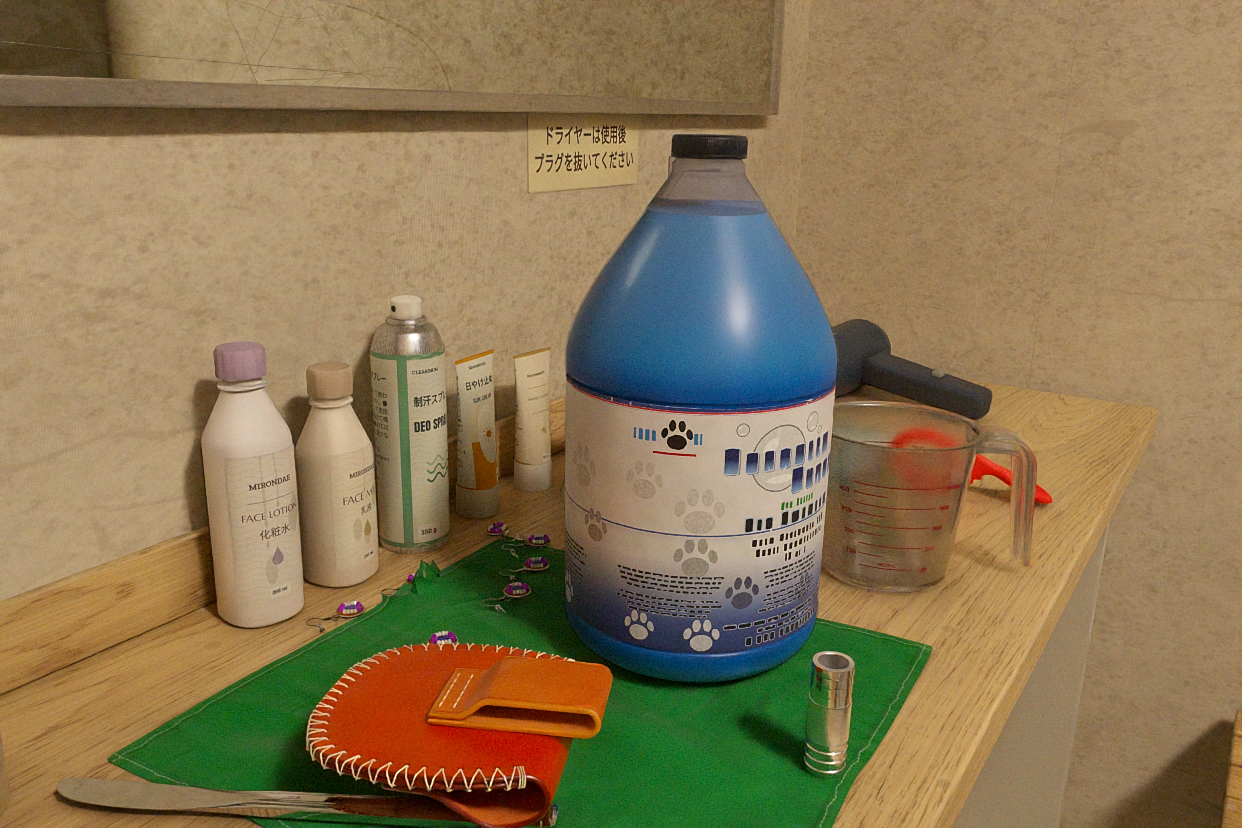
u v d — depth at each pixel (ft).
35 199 1.725
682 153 1.744
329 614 2.094
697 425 1.668
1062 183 3.781
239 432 1.921
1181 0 3.455
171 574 2.029
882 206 4.163
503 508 2.663
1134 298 3.737
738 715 1.770
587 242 3.102
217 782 1.565
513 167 2.752
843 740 1.585
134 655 1.924
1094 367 3.864
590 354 1.745
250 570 1.984
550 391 3.071
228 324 2.085
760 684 1.865
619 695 1.821
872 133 4.119
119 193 1.846
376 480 2.387
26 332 1.750
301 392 2.274
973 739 1.721
